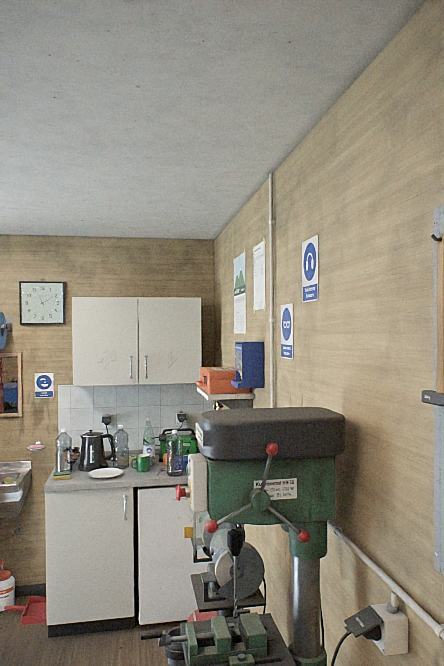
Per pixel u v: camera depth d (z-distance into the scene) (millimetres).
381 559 1213
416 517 1061
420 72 1030
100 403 3480
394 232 1138
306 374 1724
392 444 1156
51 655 2781
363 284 1293
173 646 1832
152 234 3404
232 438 1208
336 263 1462
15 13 1038
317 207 1606
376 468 1233
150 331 3224
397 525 1138
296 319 1823
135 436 3524
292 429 1232
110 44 1152
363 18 1063
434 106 983
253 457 1216
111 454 3251
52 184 2238
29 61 1222
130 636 2949
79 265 3454
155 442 3549
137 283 3524
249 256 2540
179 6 1019
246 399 2491
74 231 3283
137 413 3525
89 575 2924
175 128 1631
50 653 2798
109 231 3292
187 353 3267
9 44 1149
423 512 1035
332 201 1486
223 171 2074
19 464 3388
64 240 3435
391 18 1064
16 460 3399
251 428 1214
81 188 2303
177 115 1533
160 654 2782
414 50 1050
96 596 2932
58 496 2888
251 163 1977
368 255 1264
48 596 2885
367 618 1108
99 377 3172
